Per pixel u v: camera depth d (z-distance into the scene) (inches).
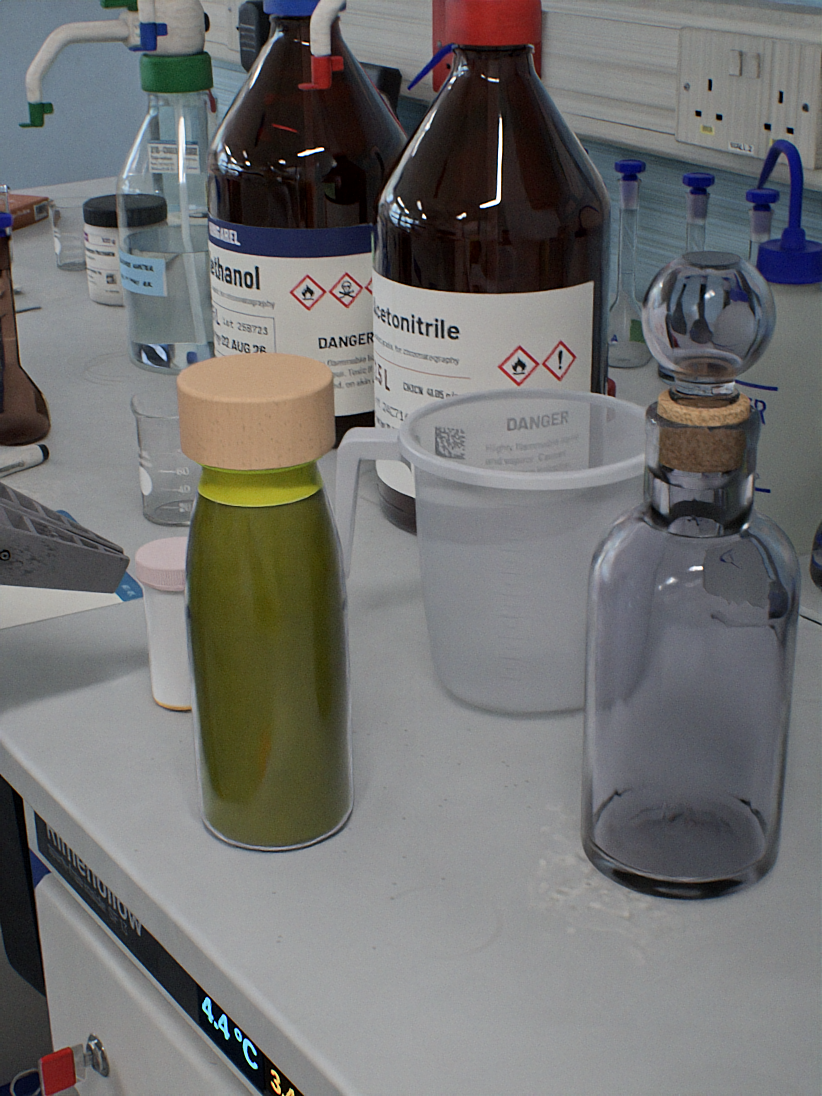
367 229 44.33
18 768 31.83
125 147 129.68
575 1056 23.94
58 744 32.07
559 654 35.22
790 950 26.08
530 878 27.93
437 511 31.43
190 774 31.04
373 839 29.03
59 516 32.00
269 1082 29.55
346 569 33.46
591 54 55.69
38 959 51.47
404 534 41.05
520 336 38.27
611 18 54.50
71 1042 38.80
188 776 30.97
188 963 27.06
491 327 38.15
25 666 34.99
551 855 28.53
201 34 50.16
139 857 28.60
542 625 31.41
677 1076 23.53
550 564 30.89
